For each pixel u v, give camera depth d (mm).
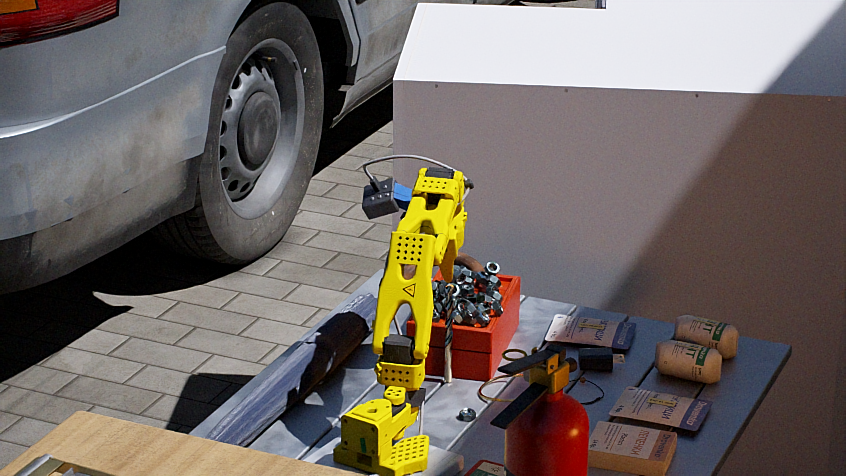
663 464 2274
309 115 4736
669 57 3365
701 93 3202
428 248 2278
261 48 4541
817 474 3446
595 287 3348
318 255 4649
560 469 1915
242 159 4523
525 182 3287
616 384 2501
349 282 4507
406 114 3260
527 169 3278
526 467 1919
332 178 5114
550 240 3323
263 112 4525
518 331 2642
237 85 4544
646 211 3288
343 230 4792
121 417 3895
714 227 3288
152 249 4672
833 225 3268
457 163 3285
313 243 4715
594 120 3236
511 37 3463
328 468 1665
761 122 3212
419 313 2270
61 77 3748
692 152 3242
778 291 3322
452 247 2448
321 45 4826
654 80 3249
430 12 3601
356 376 2515
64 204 3812
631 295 3348
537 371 1908
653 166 3257
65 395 3979
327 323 2548
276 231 4654
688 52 3392
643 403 2422
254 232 4558
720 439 2370
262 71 4561
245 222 4525
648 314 3359
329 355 2489
